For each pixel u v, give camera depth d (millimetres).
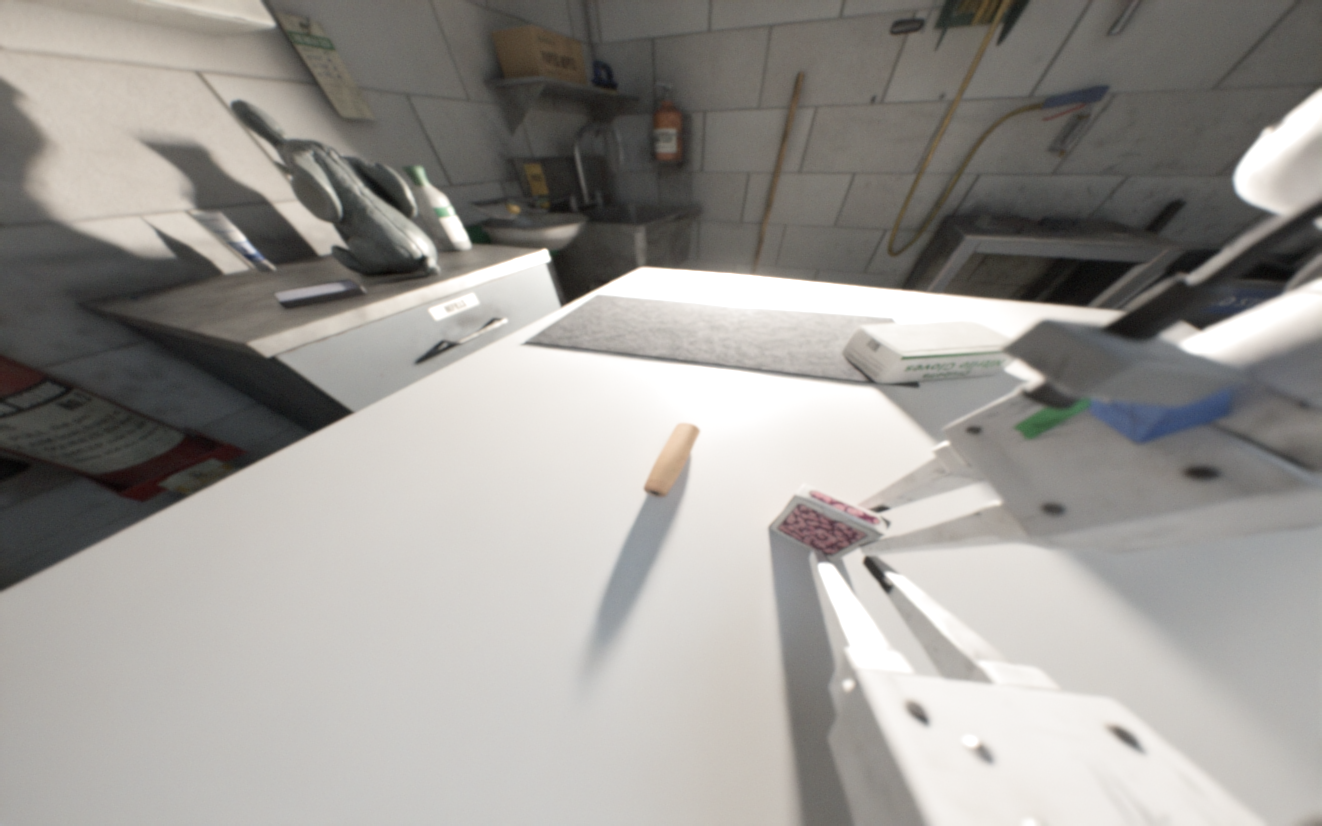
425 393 494
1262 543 297
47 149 462
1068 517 129
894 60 976
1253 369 98
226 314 473
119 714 214
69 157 477
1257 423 101
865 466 373
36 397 449
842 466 374
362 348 517
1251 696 215
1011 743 95
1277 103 837
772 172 1287
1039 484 140
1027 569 281
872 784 100
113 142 500
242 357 479
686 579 277
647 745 200
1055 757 91
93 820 180
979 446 167
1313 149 110
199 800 185
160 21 483
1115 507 119
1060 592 266
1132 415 113
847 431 420
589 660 234
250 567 289
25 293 483
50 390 461
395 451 399
